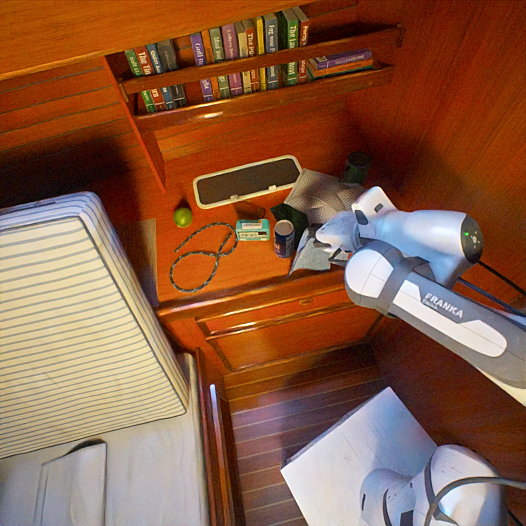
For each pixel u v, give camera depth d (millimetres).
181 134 1180
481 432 876
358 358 1584
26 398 750
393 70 920
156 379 802
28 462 949
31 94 954
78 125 1053
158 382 810
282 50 829
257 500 1306
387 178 1083
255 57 822
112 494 885
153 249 1000
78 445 960
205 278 926
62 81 955
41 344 662
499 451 822
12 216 544
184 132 1181
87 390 774
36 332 642
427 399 1136
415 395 1224
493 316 318
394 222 516
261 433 1439
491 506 450
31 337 647
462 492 462
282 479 1338
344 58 922
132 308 670
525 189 595
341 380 1534
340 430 845
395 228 509
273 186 1075
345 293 982
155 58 798
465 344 330
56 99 988
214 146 1257
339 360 1587
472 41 645
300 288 872
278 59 836
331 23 1063
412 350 1172
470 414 906
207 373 1193
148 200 1124
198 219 1054
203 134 1207
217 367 1438
